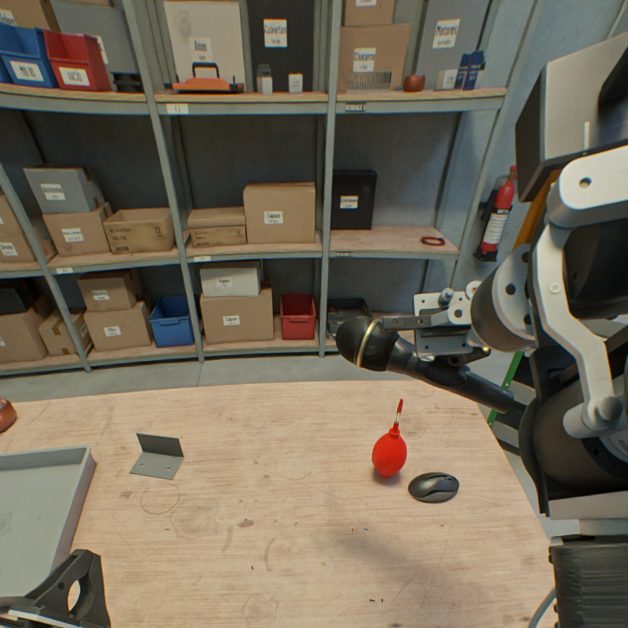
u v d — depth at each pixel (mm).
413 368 370
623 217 129
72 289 2489
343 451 742
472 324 254
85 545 612
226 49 1641
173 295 2542
